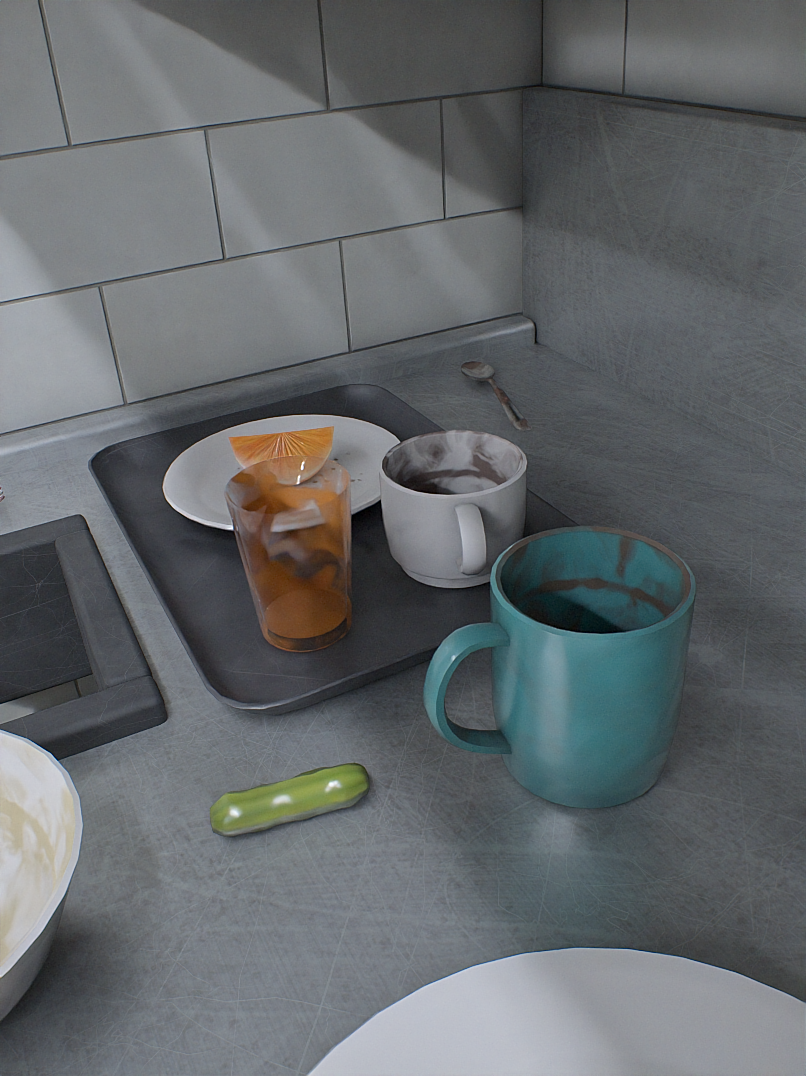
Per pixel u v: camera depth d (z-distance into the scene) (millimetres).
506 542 527
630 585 418
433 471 580
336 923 360
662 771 410
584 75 749
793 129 560
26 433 724
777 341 621
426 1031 298
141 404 758
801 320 597
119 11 634
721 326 664
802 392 614
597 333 798
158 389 770
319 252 780
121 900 374
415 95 756
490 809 404
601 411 745
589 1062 294
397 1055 292
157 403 758
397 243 808
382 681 481
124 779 432
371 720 457
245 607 538
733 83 617
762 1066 285
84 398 745
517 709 386
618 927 350
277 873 382
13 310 691
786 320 608
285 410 751
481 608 523
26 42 618
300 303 792
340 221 776
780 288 605
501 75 781
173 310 746
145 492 666
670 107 650
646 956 312
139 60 654
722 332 664
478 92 779
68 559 571
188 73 673
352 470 661
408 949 348
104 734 450
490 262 857
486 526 513
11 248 672
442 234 823
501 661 385
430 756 434
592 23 722
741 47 602
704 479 641
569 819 397
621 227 730
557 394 779
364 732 450
